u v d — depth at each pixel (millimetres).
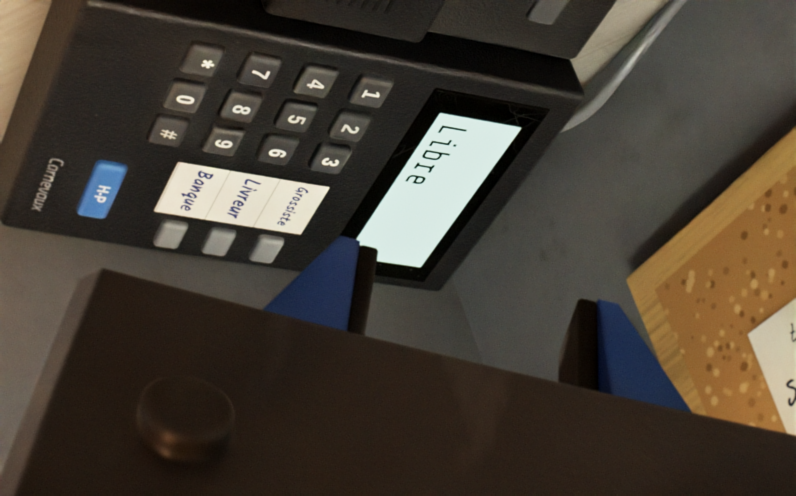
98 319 112
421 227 703
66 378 106
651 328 761
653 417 117
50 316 739
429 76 631
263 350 113
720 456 115
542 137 667
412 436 109
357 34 624
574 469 110
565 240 833
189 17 597
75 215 676
